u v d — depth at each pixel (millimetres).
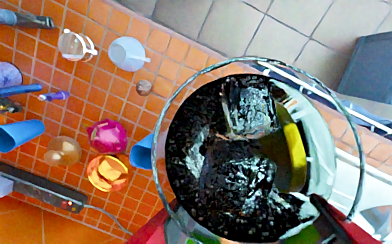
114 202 619
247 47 1299
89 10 441
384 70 1031
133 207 621
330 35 1241
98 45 465
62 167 588
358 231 61
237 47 1302
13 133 454
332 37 1244
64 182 606
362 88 1147
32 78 503
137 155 480
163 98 497
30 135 494
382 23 1204
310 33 1245
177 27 1287
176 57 461
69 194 589
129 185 594
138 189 596
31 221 598
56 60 484
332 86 1342
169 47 455
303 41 1263
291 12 1214
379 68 1062
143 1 1250
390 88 981
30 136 494
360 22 1208
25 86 468
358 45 1239
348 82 1264
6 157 589
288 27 1243
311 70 1317
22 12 453
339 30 1229
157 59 466
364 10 1187
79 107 520
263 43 1283
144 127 527
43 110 530
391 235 738
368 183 540
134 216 632
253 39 1279
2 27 467
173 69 471
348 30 1226
